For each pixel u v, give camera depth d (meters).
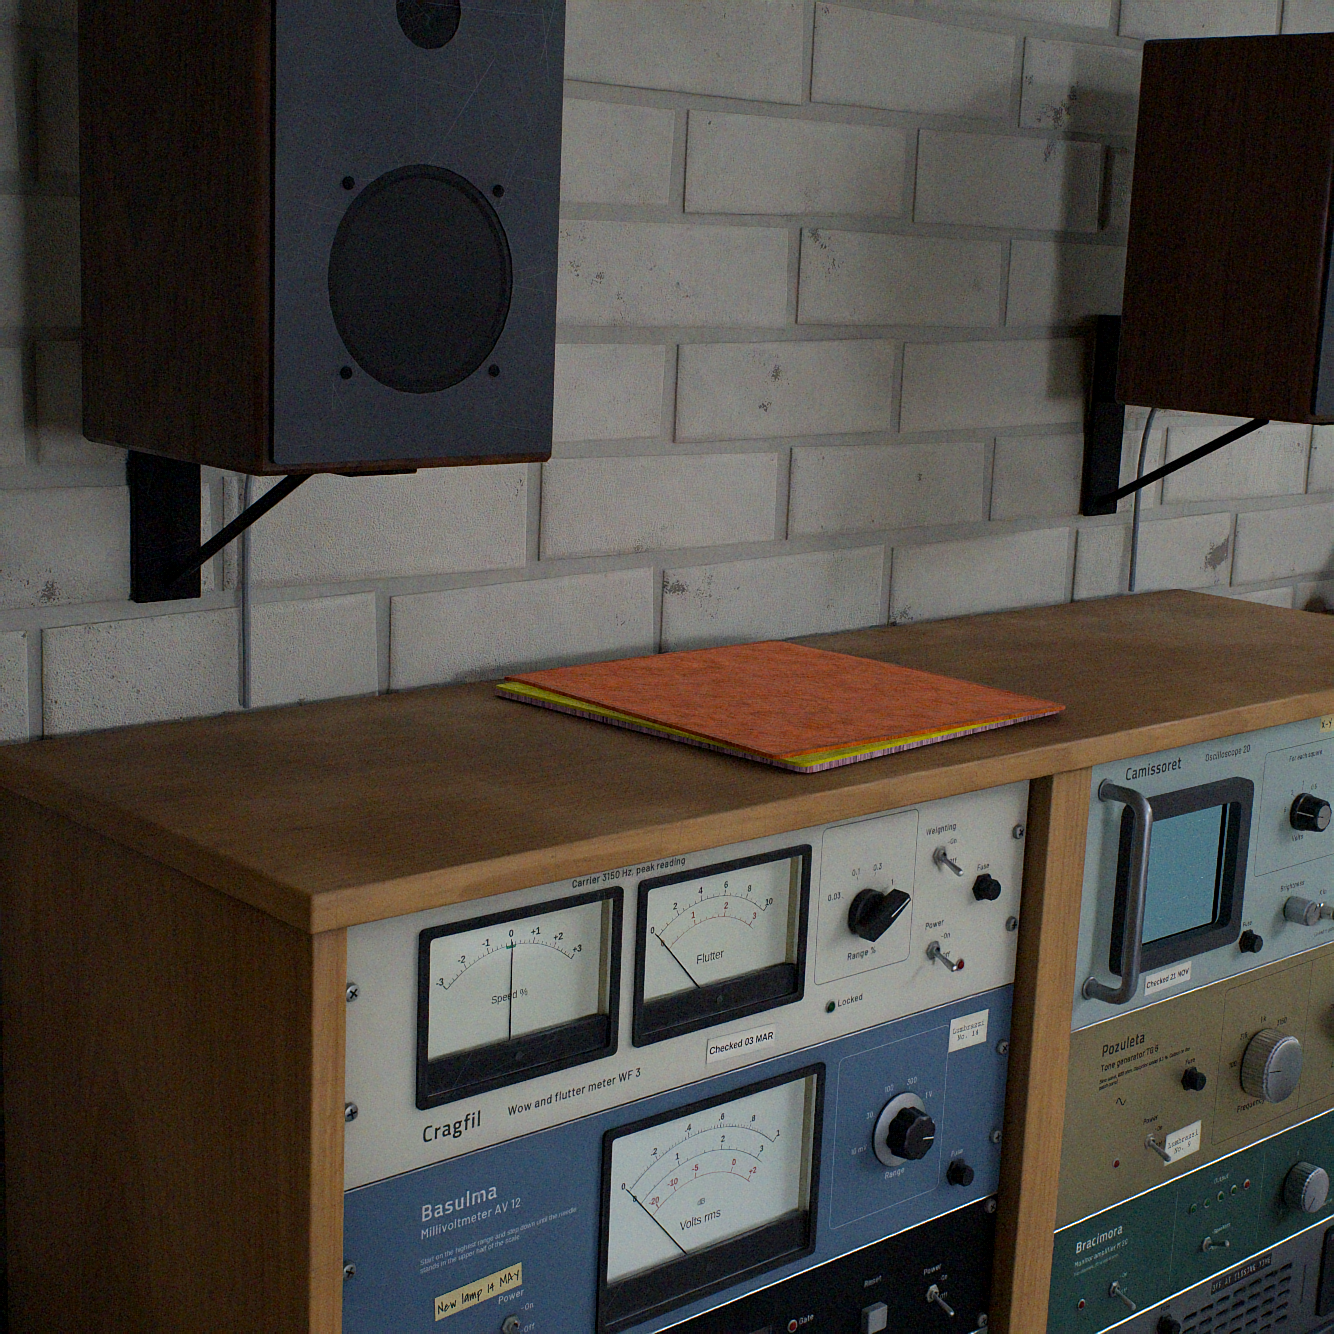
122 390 1.042
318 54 0.939
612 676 1.337
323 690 1.289
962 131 1.587
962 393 1.632
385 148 0.970
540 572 1.391
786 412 1.509
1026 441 1.694
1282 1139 1.546
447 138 0.992
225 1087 0.997
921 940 1.230
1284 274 1.521
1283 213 1.517
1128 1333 1.453
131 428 1.039
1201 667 1.496
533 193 1.030
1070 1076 1.354
